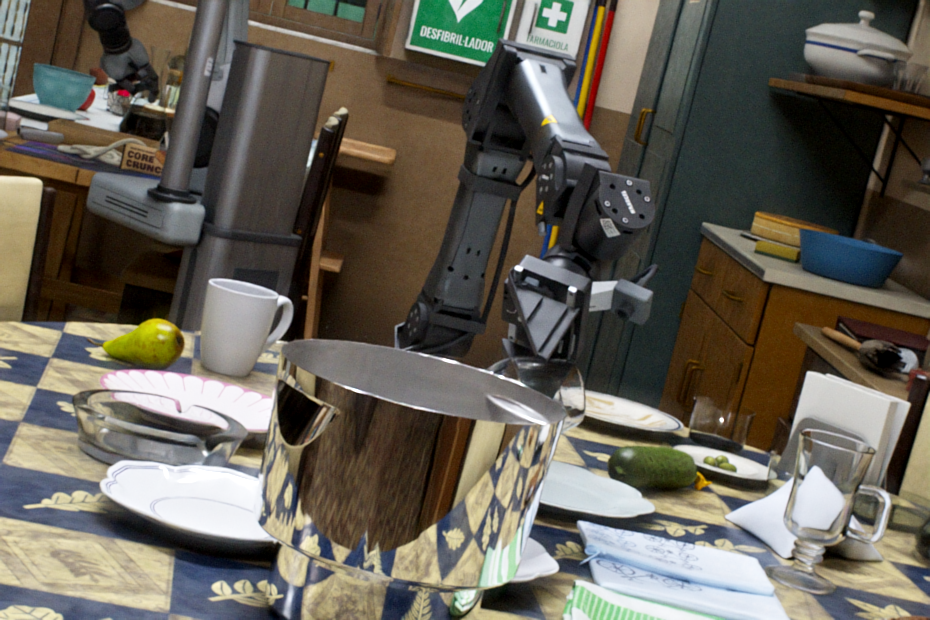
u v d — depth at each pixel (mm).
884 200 5034
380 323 6904
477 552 1367
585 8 6612
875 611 1863
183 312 3490
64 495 1606
